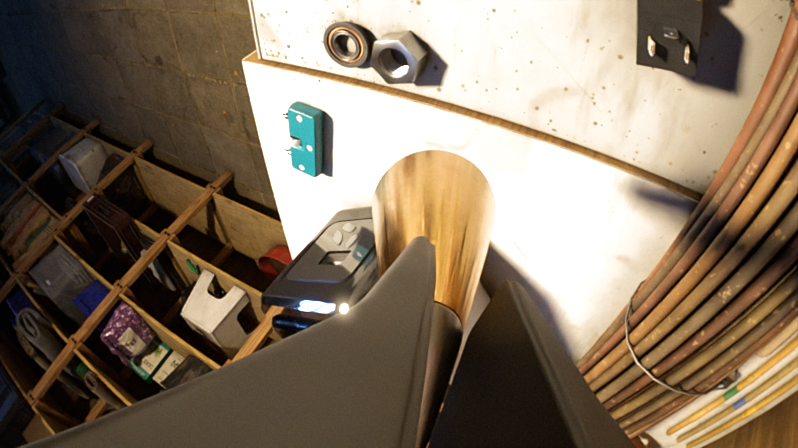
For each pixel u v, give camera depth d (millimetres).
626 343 243
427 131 301
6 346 1849
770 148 126
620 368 250
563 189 277
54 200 3125
